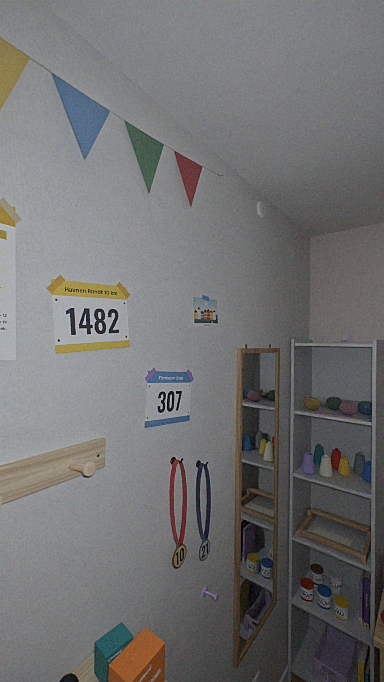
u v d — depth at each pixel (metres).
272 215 1.534
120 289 0.791
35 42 0.623
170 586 0.950
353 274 1.836
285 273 1.670
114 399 0.781
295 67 0.776
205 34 0.696
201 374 1.072
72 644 0.692
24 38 0.607
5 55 0.566
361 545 1.627
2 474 0.564
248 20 0.665
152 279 0.884
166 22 0.671
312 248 1.988
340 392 1.847
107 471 0.765
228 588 1.218
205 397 1.091
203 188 1.077
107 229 0.762
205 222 1.087
